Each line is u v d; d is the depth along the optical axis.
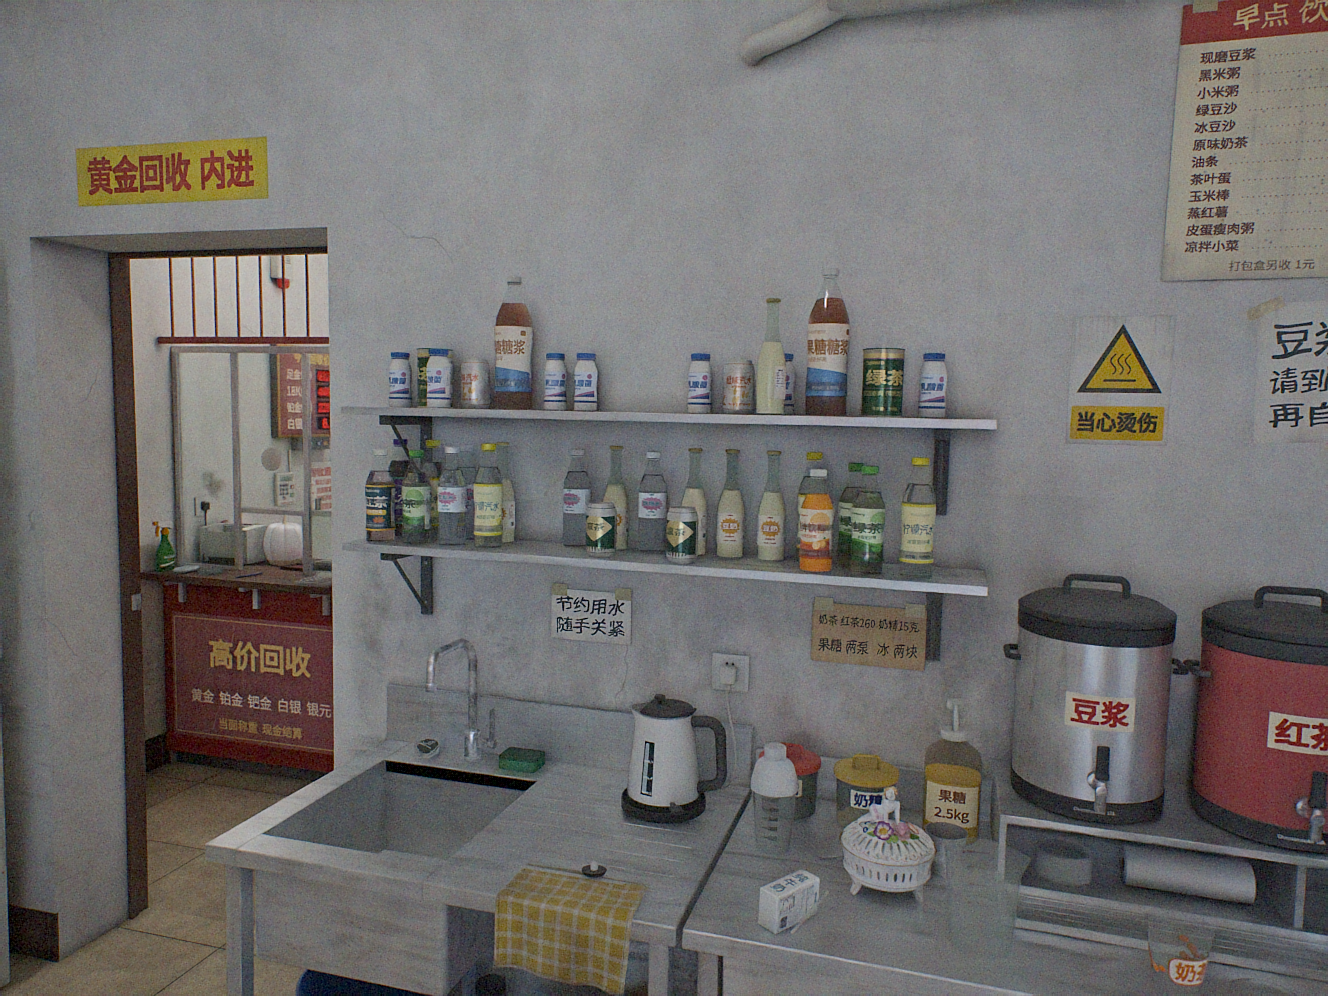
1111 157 1.829
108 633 2.904
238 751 4.196
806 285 2.014
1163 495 1.851
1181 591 1.856
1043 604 1.717
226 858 1.806
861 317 1.987
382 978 1.796
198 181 2.435
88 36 2.495
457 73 2.205
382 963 1.793
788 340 2.035
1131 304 1.839
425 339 2.287
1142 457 1.856
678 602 2.156
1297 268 1.753
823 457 2.034
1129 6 1.800
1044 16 1.842
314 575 4.114
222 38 2.379
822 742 2.087
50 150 2.562
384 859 1.765
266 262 4.784
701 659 2.152
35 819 2.779
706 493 2.116
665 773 1.944
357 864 1.745
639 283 2.121
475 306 2.242
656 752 1.947
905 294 1.958
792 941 1.519
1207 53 1.766
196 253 2.750
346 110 2.297
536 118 2.158
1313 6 1.715
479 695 2.315
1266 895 1.712
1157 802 1.685
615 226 2.126
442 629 2.340
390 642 2.386
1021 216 1.883
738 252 2.050
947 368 1.946
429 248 2.264
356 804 2.168
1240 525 1.817
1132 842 1.907
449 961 1.771
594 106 2.117
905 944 1.519
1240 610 1.660
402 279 2.291
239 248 2.700
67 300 2.722
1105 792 1.601
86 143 2.526
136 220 2.501
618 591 2.191
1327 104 1.720
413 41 2.231
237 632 4.144
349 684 2.432
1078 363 1.874
